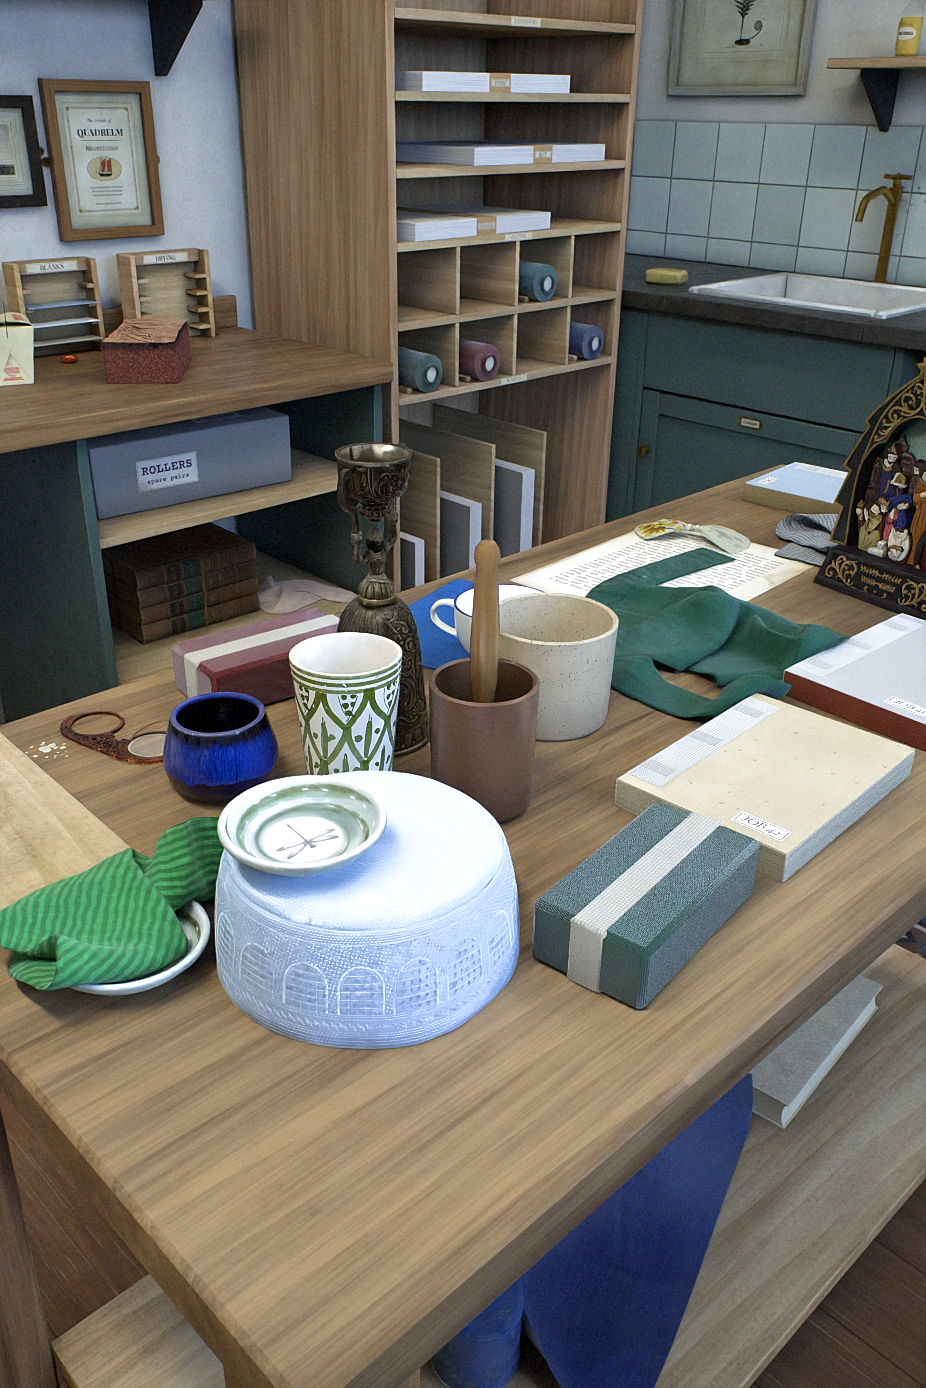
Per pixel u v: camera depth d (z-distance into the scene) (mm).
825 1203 1336
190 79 2571
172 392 2182
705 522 1484
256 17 2524
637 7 2709
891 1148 1407
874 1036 1575
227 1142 597
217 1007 685
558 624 1031
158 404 2107
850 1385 1380
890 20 2951
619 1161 608
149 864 752
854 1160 1391
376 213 2442
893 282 3131
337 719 820
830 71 3094
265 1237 548
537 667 938
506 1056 652
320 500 2738
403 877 662
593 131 2893
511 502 3077
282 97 2542
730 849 756
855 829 860
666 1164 1379
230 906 671
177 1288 546
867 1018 1602
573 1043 662
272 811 703
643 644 1114
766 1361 1180
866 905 779
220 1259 538
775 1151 1401
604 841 842
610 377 3084
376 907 640
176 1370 1154
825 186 3185
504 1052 655
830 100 3116
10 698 2678
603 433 3157
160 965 690
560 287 2879
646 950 667
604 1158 595
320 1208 562
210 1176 578
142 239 2615
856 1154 1399
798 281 3206
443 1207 564
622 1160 610
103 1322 1198
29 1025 670
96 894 709
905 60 2765
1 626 2580
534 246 2899
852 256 3190
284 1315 514
